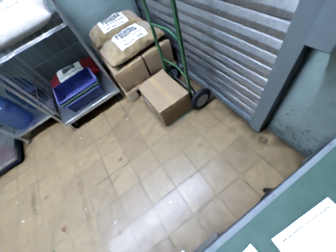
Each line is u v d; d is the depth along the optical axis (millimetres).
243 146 1147
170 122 1365
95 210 1173
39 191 1372
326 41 425
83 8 1605
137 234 1029
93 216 1154
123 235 1046
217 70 1194
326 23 403
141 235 1021
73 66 1649
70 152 1506
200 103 1325
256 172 1043
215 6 843
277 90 803
